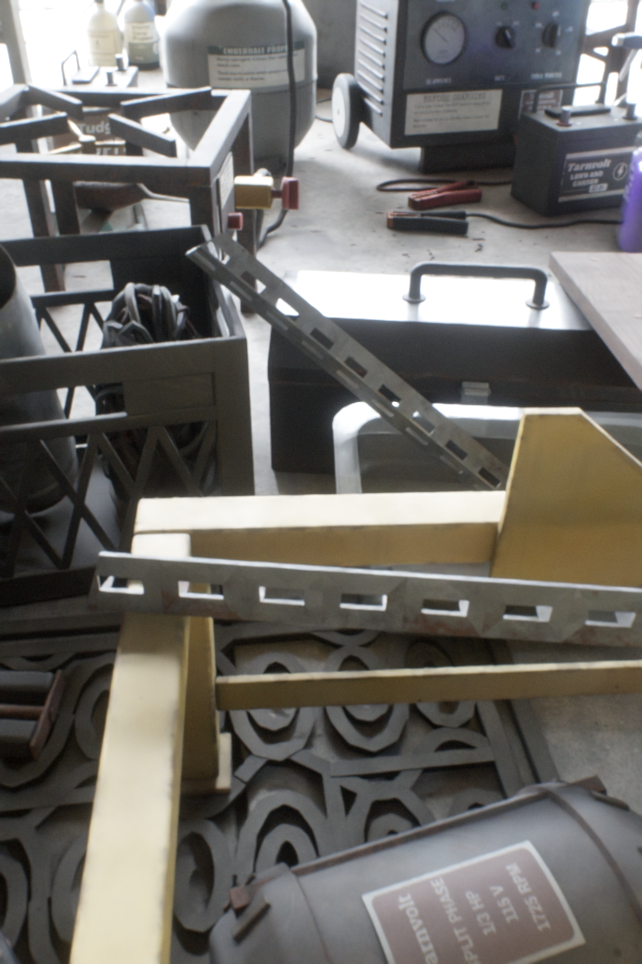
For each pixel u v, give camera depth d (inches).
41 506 33.69
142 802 13.61
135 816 13.41
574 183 61.35
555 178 60.56
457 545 19.82
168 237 33.22
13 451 29.53
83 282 52.40
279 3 62.61
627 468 18.46
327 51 90.67
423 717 26.56
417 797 24.08
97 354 25.10
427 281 36.94
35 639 29.15
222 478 28.86
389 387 29.18
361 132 79.67
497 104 67.64
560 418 17.51
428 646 29.07
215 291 30.93
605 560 20.11
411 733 26.24
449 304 35.14
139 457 30.81
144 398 26.37
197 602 16.64
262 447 38.45
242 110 40.49
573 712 26.94
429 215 60.14
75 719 26.04
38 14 129.46
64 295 33.63
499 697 23.51
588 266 36.64
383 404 28.00
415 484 36.36
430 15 62.39
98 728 26.27
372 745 25.40
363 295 35.75
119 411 30.26
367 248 57.21
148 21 96.83
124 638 16.36
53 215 58.83
